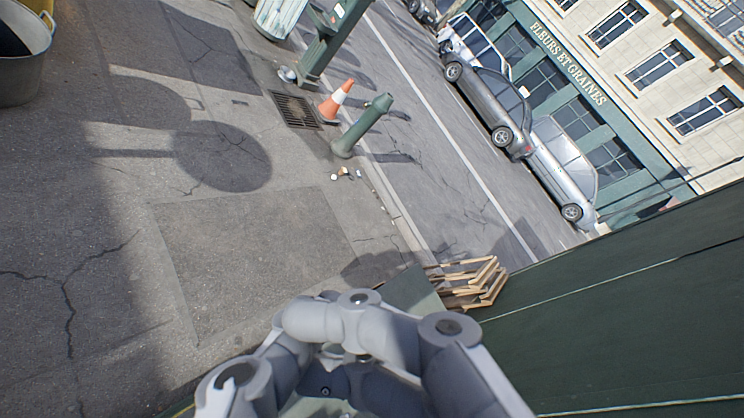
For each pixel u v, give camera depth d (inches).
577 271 57.54
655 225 58.22
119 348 42.29
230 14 111.93
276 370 3.44
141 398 41.04
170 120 68.71
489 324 56.25
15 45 50.99
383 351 3.39
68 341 39.40
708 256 37.35
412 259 103.84
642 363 26.60
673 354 25.67
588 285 48.05
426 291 37.56
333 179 97.96
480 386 2.31
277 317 4.44
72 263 43.89
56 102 54.47
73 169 50.49
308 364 4.04
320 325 3.83
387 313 3.55
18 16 48.27
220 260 58.75
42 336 38.14
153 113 66.73
